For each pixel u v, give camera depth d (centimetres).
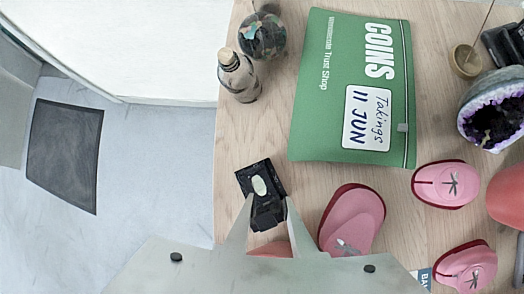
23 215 41.2
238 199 22.9
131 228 64.8
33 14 30.9
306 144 24.8
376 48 30.2
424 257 20.7
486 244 20.7
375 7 37.5
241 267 7.8
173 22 43.4
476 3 40.8
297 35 33.8
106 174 73.9
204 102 90.6
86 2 33.4
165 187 77.9
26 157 60.0
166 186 78.2
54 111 79.6
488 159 27.0
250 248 20.3
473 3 40.7
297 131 25.6
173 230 69.4
